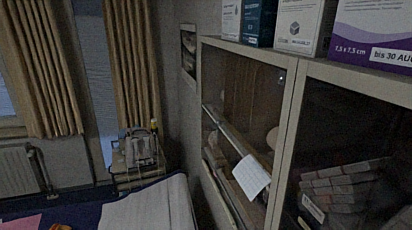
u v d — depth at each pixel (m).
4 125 2.344
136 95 2.421
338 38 0.265
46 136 2.420
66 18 2.134
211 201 1.614
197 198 2.125
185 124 2.335
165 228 1.324
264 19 0.394
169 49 2.412
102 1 1.994
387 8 0.212
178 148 2.912
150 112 2.543
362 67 0.239
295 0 0.318
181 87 2.329
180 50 2.157
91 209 1.646
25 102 2.142
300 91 0.298
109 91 2.503
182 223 1.309
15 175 2.363
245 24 0.459
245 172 0.477
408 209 0.200
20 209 2.458
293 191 0.363
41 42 1.996
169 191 1.585
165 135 2.791
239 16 0.499
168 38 2.367
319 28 0.285
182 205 1.427
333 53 0.275
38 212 1.611
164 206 1.479
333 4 0.277
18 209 2.458
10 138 2.333
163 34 2.339
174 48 2.422
